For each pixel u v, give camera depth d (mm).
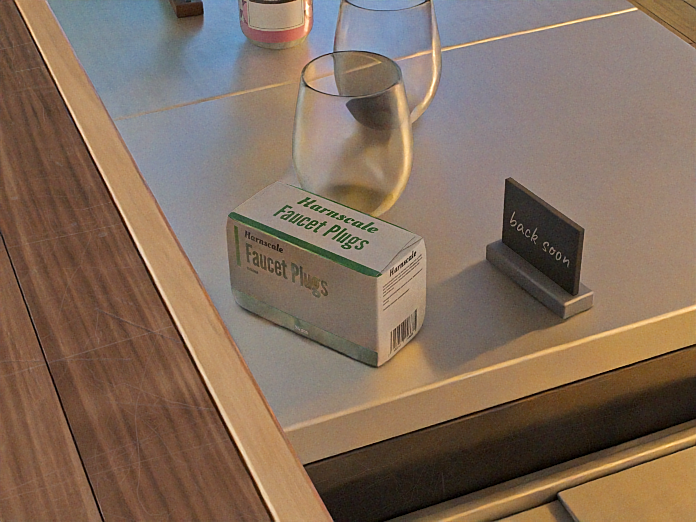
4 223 607
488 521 827
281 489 464
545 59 1128
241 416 496
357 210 818
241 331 834
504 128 1034
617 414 871
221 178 984
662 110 1051
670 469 849
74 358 526
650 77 1097
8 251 589
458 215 935
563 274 835
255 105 1074
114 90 1102
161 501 461
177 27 1198
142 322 544
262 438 486
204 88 1100
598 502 827
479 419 820
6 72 731
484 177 976
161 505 459
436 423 807
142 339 535
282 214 816
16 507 460
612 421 873
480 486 856
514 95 1077
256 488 467
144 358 525
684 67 1110
